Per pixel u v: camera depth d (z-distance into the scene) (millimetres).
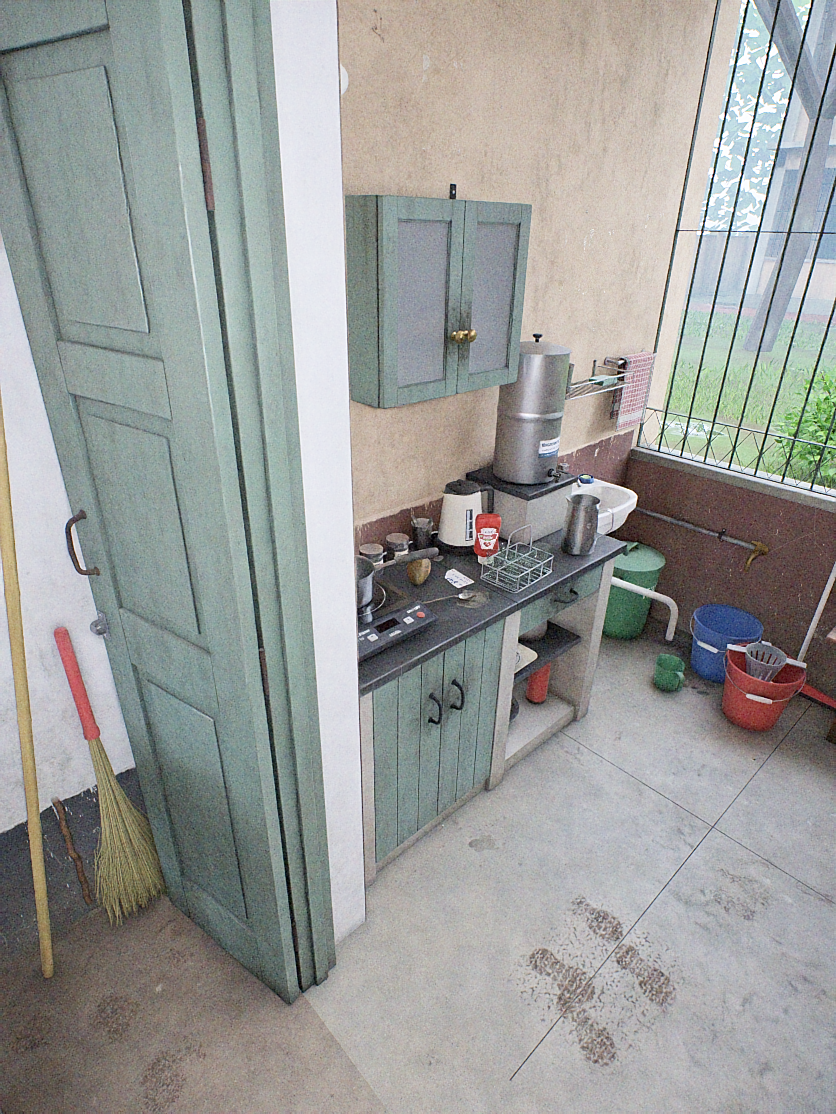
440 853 2060
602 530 2575
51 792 1648
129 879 1791
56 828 1694
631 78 2210
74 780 1681
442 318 1676
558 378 2065
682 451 3017
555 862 2038
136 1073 1512
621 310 2666
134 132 811
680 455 3030
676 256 2813
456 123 1782
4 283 1211
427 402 2082
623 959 1770
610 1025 1622
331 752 1478
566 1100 1480
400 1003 1659
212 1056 1545
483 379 1858
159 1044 1566
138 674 1441
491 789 2293
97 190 902
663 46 2266
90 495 1234
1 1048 1552
